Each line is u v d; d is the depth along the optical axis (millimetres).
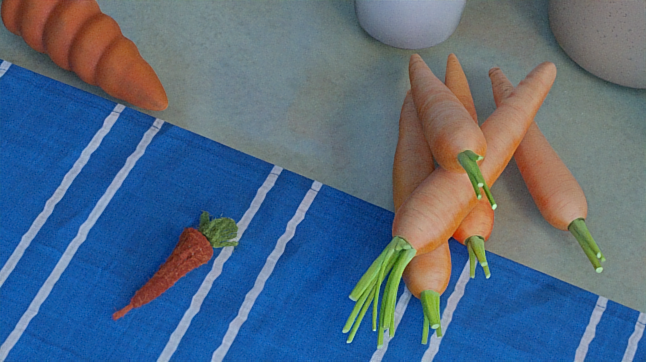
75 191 1113
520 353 1054
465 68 1213
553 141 1176
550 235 1125
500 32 1238
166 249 1088
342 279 1081
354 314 1016
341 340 1053
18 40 1205
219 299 1067
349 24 1233
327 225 1108
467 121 1030
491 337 1060
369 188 1140
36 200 1106
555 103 1198
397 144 1130
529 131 1134
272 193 1122
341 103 1186
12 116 1149
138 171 1126
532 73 1117
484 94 1199
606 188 1153
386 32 1193
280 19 1232
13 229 1090
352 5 1245
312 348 1048
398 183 1099
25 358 1031
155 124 1152
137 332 1048
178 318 1056
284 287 1076
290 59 1208
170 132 1149
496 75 1179
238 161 1137
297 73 1201
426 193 1040
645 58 1168
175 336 1048
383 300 1022
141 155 1135
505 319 1070
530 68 1217
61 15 1141
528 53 1226
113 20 1155
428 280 1051
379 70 1207
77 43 1137
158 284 1057
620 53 1171
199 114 1172
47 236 1089
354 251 1096
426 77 1127
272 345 1048
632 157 1171
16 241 1085
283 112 1177
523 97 1100
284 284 1077
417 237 1030
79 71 1144
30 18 1148
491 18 1246
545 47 1231
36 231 1091
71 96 1163
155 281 1059
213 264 1083
